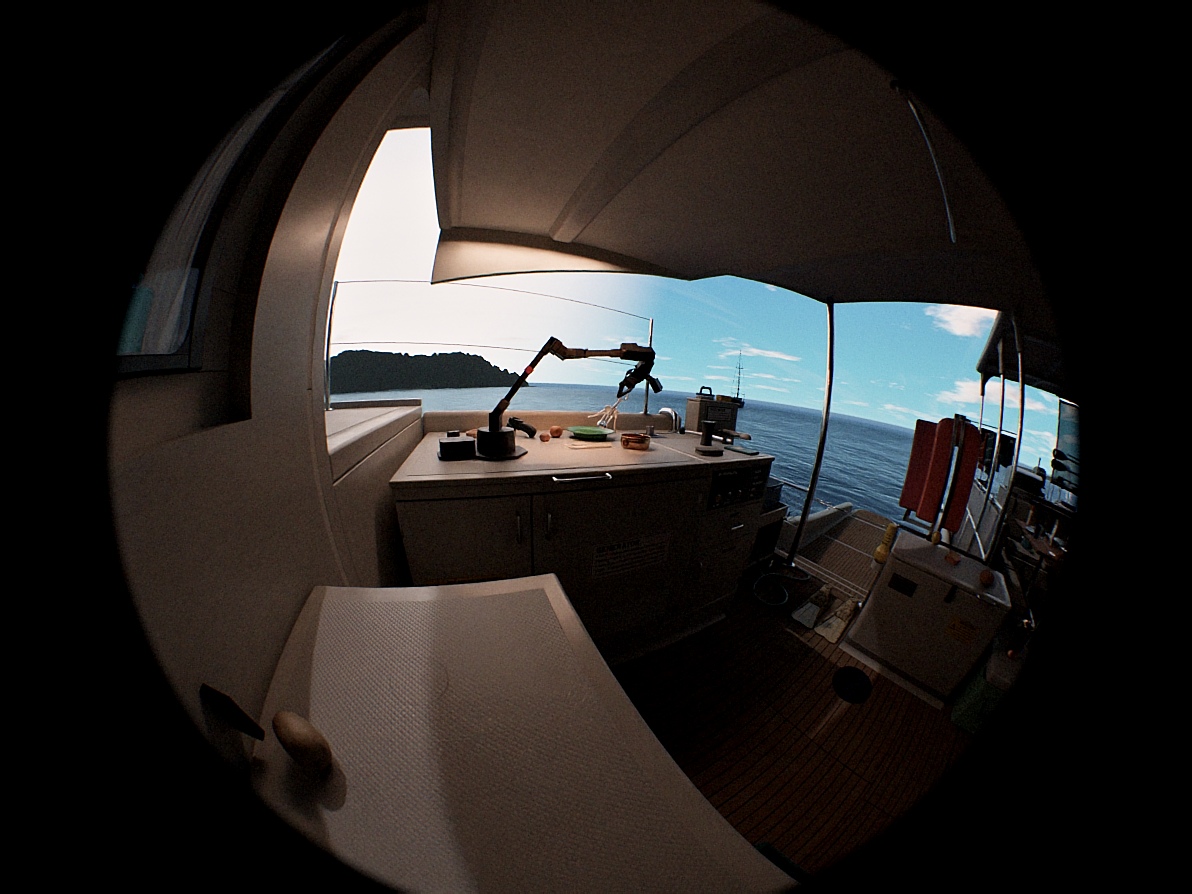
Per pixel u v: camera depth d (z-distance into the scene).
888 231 0.505
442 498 0.668
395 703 0.139
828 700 0.648
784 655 0.998
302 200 0.126
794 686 0.796
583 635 0.267
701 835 0.052
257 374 0.155
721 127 0.412
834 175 0.410
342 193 0.202
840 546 3.236
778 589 1.541
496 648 0.233
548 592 0.334
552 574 0.373
